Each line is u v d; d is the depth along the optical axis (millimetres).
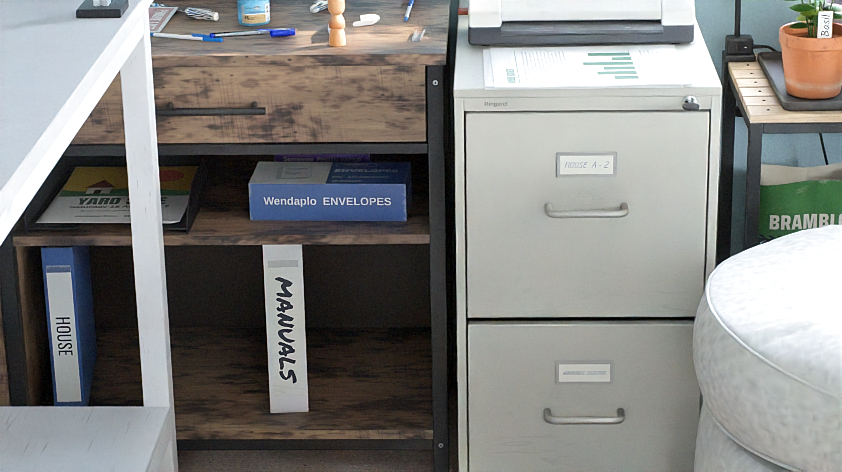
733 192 3555
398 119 3052
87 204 3237
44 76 2418
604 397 3042
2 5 2764
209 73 3037
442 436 3228
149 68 2893
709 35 3460
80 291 3291
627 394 3039
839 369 2534
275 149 3075
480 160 2921
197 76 3040
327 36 3100
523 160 2919
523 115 2895
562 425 3060
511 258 2971
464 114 2953
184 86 3046
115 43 2593
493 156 2918
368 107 3047
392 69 3026
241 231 3150
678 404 3042
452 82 3504
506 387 3042
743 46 3357
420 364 3472
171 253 3598
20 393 3227
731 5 3441
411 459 3389
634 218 2943
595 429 3061
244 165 3463
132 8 2735
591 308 2994
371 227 3156
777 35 3456
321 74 3032
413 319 3626
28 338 3267
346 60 3001
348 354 3518
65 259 3200
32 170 2142
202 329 3637
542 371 3031
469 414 3060
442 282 3138
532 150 2913
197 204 3224
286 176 3204
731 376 2646
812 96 3138
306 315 3630
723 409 2680
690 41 3084
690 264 2965
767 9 3441
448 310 3435
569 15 3077
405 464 3372
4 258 3149
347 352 3526
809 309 2662
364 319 3629
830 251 2860
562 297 2989
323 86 3038
